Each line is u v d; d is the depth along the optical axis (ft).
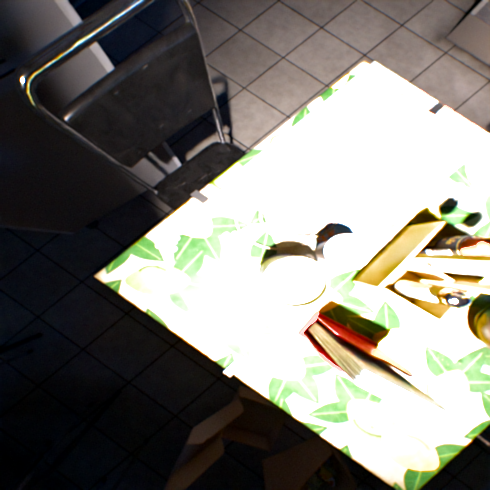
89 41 0.843
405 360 1.008
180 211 1.047
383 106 1.080
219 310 1.018
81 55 1.219
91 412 3.333
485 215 1.052
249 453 3.305
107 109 1.062
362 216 1.045
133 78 1.027
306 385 0.999
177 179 2.039
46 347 3.389
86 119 1.027
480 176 1.063
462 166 1.066
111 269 1.028
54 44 0.797
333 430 0.987
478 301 1.026
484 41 3.485
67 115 0.963
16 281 3.450
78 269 3.466
